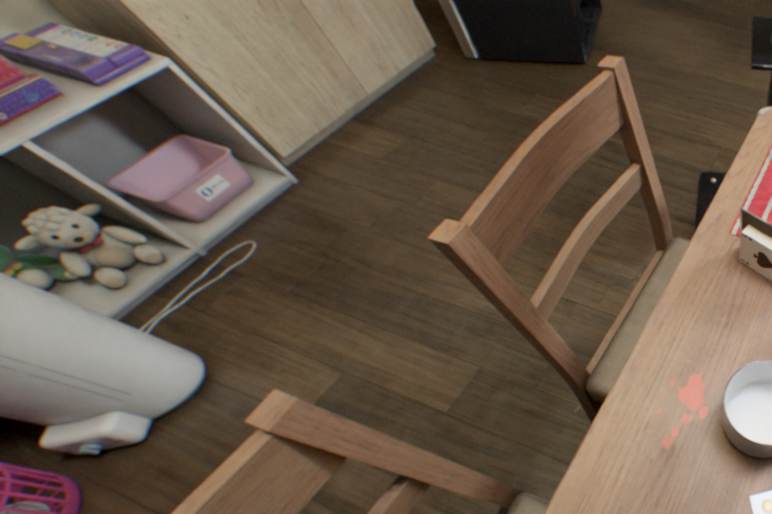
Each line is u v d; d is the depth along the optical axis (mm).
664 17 2339
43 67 1164
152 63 1215
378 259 1461
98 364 1007
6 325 873
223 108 1455
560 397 1247
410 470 515
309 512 1071
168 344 1165
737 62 2151
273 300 1366
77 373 984
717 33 2281
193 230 1445
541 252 1506
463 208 1592
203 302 1351
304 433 400
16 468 1029
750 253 612
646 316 887
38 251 1371
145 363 1086
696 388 539
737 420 511
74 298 1299
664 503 471
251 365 1255
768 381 534
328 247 1478
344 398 1218
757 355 566
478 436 1181
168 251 1398
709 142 1837
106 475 1093
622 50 2161
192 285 1380
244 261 1434
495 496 668
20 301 892
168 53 1294
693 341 572
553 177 644
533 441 1181
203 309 1339
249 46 1428
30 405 973
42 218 1176
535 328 652
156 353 1112
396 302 1381
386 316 1354
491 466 1144
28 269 1257
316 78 1627
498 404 1228
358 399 1219
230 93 1420
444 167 1695
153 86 1374
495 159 1729
